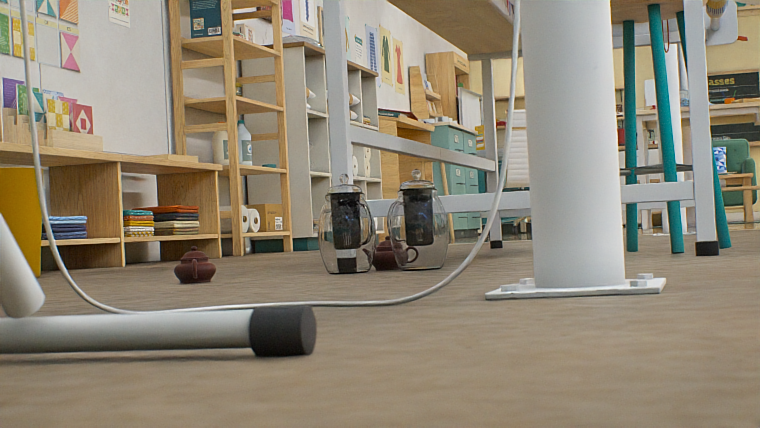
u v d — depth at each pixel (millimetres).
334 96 2732
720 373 641
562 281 1418
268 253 6752
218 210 5855
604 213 1417
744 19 13566
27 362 910
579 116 1412
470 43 4392
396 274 2385
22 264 884
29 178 3585
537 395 595
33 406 651
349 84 8350
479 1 3583
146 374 784
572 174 1412
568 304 1247
